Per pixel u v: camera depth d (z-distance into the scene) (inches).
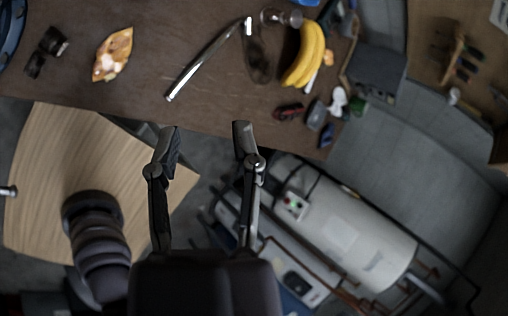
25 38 3.57
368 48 23.84
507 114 8.48
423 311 36.06
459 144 34.27
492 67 7.34
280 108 20.39
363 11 21.70
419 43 18.28
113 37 7.34
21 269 24.75
